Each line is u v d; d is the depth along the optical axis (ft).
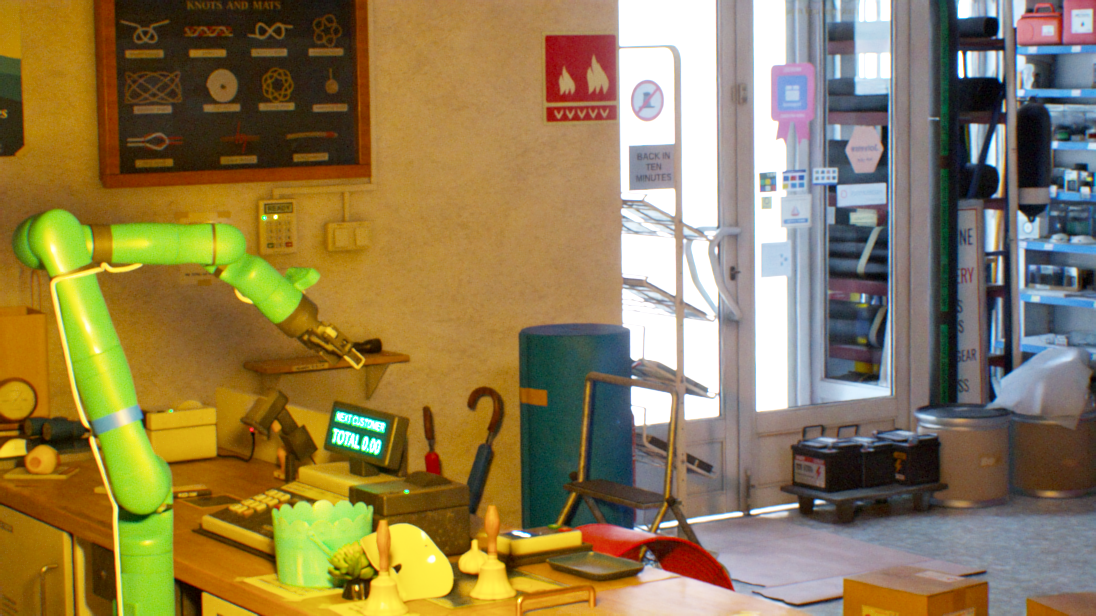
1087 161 43.369
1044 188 35.422
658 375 25.999
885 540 29.510
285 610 13.276
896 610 18.636
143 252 12.475
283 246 22.862
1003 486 31.797
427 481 14.444
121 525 12.431
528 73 24.368
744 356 31.009
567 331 23.858
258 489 16.925
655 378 26.259
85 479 17.460
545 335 23.584
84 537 15.868
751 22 30.711
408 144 23.644
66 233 12.076
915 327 32.630
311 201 23.089
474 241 24.157
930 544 29.225
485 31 24.044
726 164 30.656
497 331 24.391
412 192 23.710
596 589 13.505
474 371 24.272
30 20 21.376
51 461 17.489
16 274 21.480
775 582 27.122
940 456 31.648
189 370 22.502
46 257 12.029
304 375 23.188
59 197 21.653
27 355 20.003
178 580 14.700
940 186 33.082
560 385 23.551
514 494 24.656
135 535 12.323
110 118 21.638
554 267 24.724
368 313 23.534
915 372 32.692
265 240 22.750
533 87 24.414
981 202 34.421
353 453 15.331
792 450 31.365
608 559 14.150
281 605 13.316
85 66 21.699
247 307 22.791
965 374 34.391
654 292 25.481
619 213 25.132
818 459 30.906
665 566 18.831
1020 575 27.378
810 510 31.333
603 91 24.893
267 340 22.936
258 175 22.509
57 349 21.751
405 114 23.600
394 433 14.983
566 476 23.633
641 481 30.331
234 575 14.036
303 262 23.090
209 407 18.261
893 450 31.319
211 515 15.344
